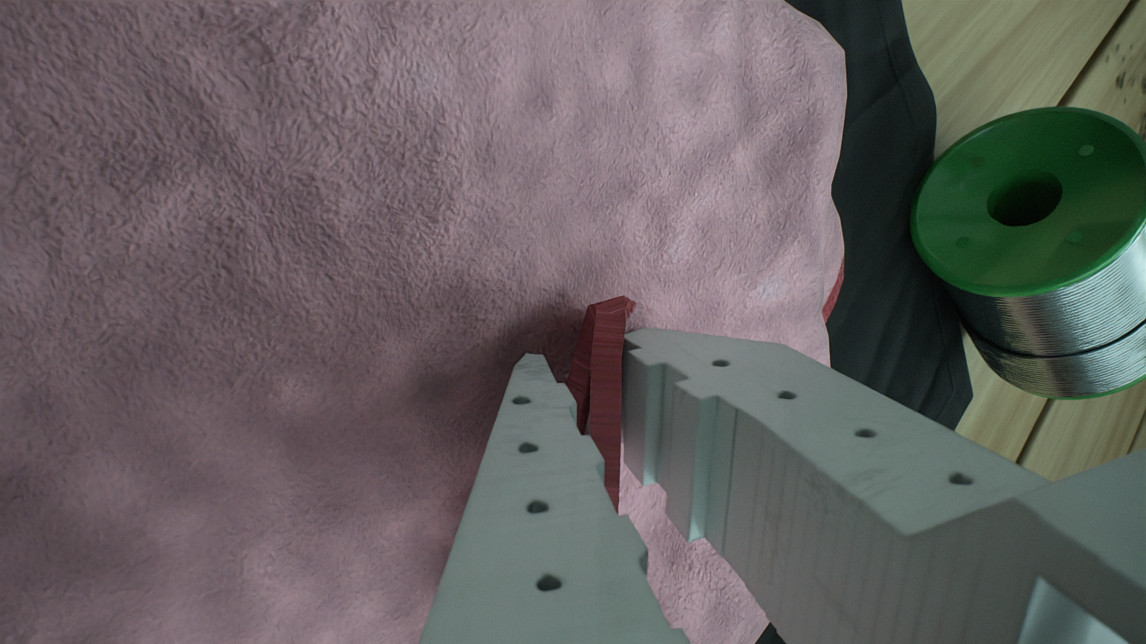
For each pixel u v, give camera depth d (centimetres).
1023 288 20.1
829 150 13.8
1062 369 22.6
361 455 10.2
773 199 13.3
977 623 6.4
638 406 10.6
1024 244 20.6
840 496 7.7
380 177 9.1
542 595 6.6
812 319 14.5
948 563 6.6
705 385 9.6
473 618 6.4
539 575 6.8
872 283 21.8
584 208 11.1
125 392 8.4
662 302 12.7
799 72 13.2
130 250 8.1
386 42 8.7
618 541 7.2
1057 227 20.4
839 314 20.7
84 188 7.8
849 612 7.9
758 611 13.4
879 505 7.4
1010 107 27.4
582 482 8.0
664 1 11.2
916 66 22.2
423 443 10.6
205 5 7.8
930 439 8.4
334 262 9.1
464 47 9.2
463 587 6.7
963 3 24.4
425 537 11.1
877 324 22.1
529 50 9.8
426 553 11.2
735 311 13.6
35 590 8.3
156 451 8.7
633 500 11.9
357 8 8.5
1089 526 5.6
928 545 6.7
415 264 9.6
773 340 14.1
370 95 8.8
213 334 8.6
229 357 8.8
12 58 7.4
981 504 7.3
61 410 8.1
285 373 9.2
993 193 21.9
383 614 11.0
